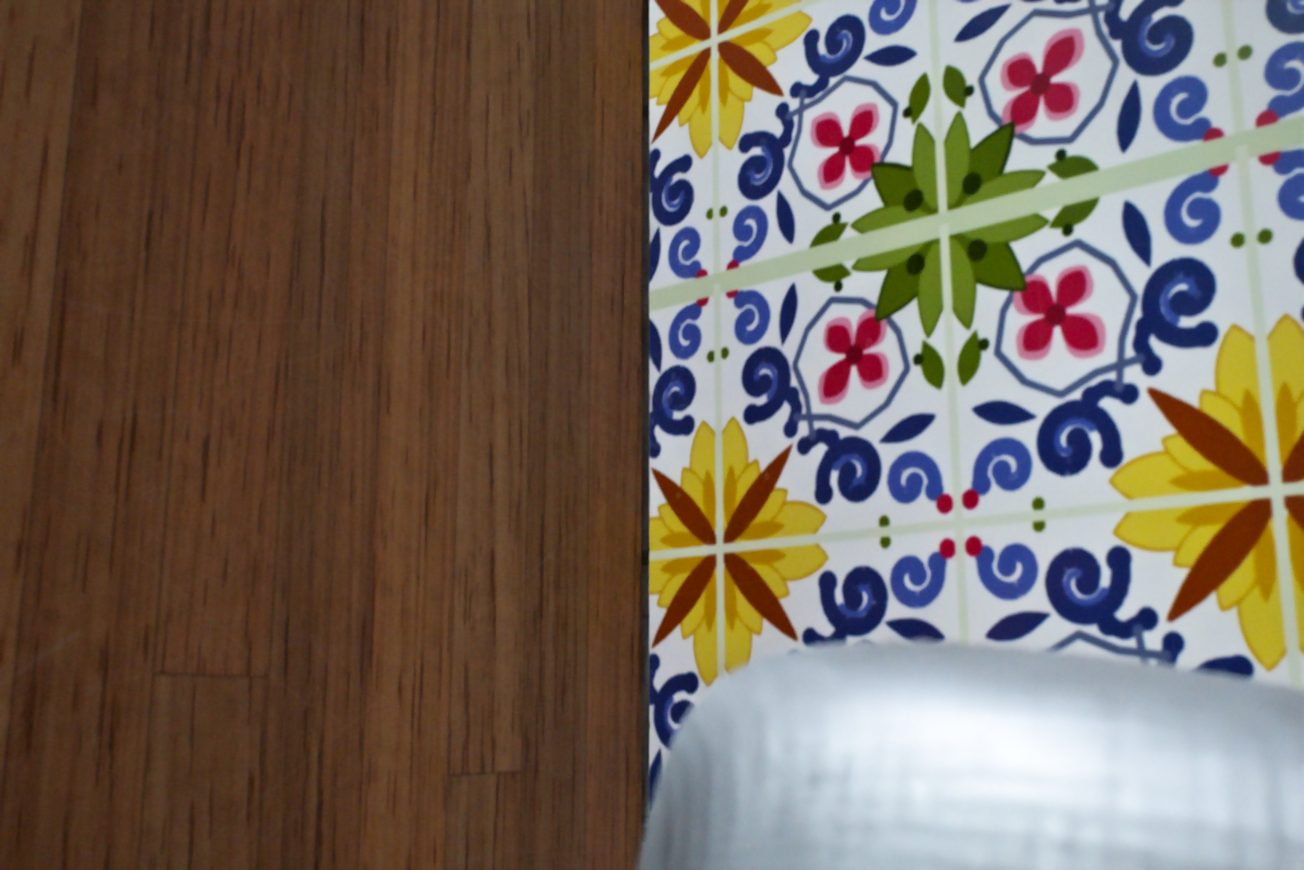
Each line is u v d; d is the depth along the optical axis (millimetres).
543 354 279
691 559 293
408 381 244
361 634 227
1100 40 250
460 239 261
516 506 266
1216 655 218
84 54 194
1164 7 243
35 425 181
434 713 239
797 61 297
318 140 232
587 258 297
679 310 307
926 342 263
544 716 265
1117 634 229
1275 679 212
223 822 199
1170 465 228
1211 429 225
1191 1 240
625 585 295
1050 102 255
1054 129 253
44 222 186
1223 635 218
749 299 294
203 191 210
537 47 291
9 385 178
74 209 190
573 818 269
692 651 288
